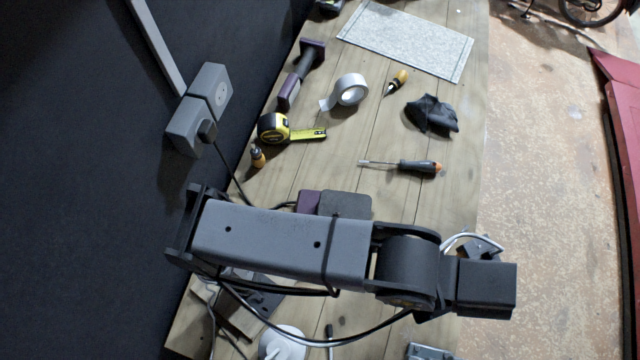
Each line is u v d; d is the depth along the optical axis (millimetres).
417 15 1143
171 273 744
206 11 598
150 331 698
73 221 418
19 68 282
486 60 1053
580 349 1502
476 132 935
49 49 312
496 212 1838
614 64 2230
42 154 343
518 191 1888
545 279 1670
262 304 731
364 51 1067
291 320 740
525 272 1692
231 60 761
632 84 2017
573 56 2363
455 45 1073
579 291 1631
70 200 405
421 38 1087
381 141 926
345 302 755
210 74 633
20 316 344
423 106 918
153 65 503
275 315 744
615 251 1712
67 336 437
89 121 406
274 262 304
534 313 1599
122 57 431
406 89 1001
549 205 1847
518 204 1855
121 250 542
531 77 2256
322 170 892
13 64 274
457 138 927
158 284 695
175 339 721
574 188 1888
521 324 1580
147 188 579
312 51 996
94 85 396
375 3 1164
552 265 1700
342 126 947
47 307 390
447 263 326
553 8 2617
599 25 2326
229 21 695
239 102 875
